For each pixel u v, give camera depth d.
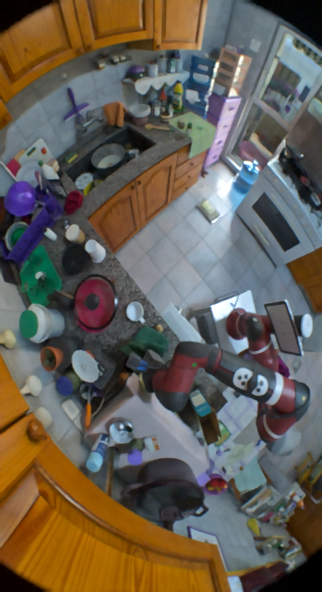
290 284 1.762
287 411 0.301
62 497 0.127
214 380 0.847
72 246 0.822
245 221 1.774
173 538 0.150
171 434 0.509
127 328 0.831
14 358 0.503
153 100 0.975
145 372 0.542
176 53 0.541
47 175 0.770
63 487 0.139
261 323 0.702
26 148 0.644
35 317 0.593
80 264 0.814
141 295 0.848
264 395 0.329
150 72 0.609
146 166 0.946
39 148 0.702
